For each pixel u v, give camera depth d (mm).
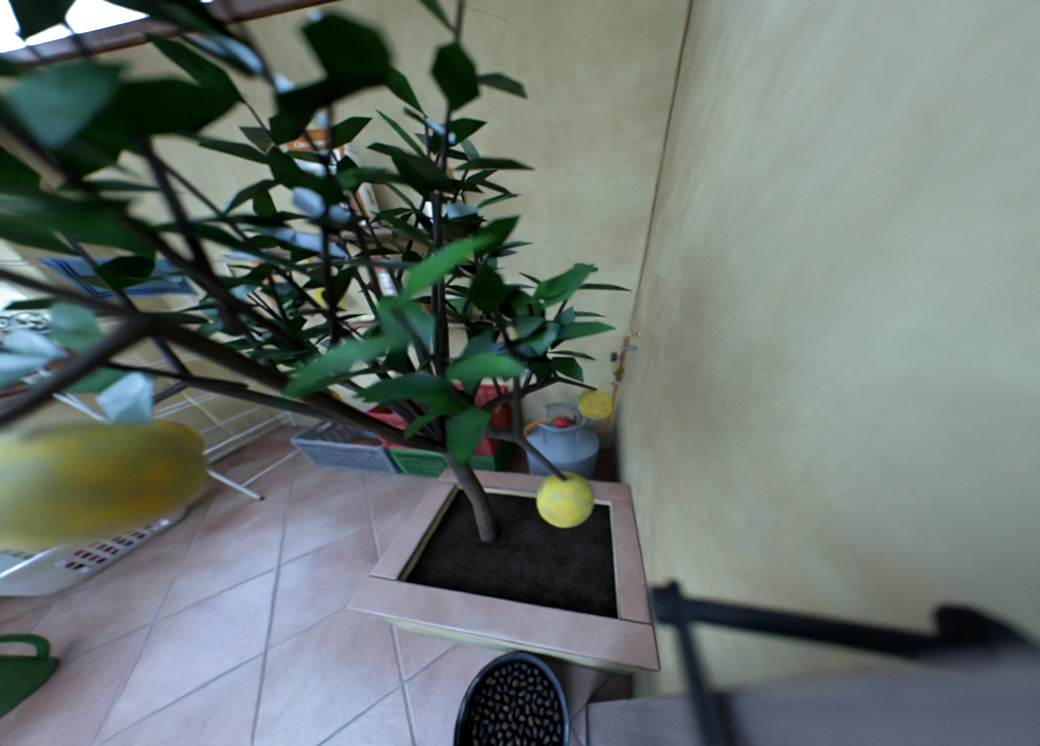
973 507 113
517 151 742
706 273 391
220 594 891
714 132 398
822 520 181
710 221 390
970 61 123
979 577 110
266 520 1152
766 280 256
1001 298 109
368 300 348
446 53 156
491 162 213
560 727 532
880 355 152
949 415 122
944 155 130
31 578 839
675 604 116
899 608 135
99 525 104
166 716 647
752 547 249
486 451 1130
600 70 627
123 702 671
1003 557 104
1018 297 105
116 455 106
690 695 97
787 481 213
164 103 118
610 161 726
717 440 326
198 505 1240
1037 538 97
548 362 335
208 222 153
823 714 59
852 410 166
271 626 806
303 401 210
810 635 107
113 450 106
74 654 760
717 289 354
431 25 621
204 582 927
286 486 1332
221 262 1106
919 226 138
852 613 158
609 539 714
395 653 740
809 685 63
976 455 113
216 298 155
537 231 861
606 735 329
